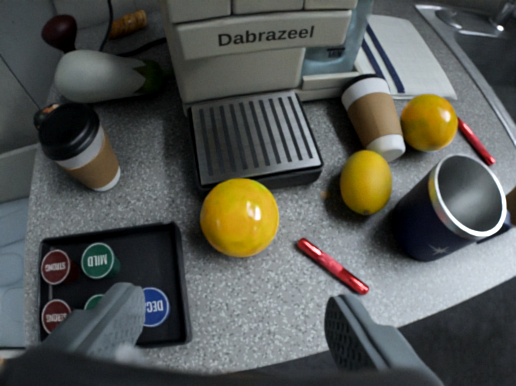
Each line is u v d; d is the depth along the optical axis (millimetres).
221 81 332
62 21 339
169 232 319
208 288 299
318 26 180
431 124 312
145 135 377
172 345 253
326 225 329
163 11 238
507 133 397
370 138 334
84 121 258
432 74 423
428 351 1055
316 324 285
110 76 355
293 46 193
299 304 293
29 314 277
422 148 339
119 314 85
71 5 438
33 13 429
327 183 351
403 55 440
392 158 349
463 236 232
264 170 314
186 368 265
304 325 284
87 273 267
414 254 303
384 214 336
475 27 531
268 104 352
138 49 445
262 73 334
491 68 627
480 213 270
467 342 1059
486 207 261
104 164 299
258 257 314
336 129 385
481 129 398
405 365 63
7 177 730
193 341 276
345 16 175
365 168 295
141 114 393
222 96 356
